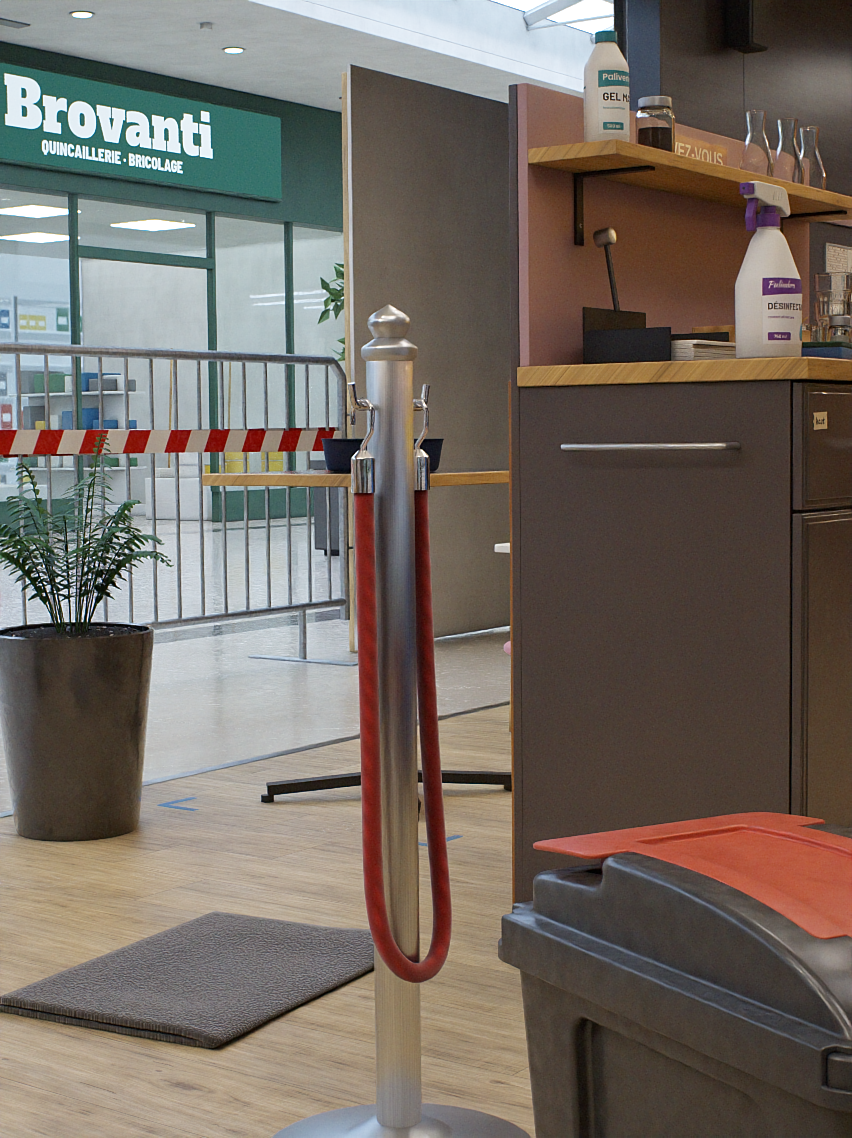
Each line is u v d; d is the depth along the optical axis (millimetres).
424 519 2066
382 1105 2064
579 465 2727
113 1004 2610
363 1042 2504
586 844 1425
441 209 7350
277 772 4540
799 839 1429
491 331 7664
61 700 3724
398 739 2027
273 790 4163
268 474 3989
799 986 1173
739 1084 1221
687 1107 1302
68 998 2641
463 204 7472
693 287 3178
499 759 4688
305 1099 2289
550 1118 1439
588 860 2762
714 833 1472
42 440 5723
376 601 1996
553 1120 1435
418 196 7223
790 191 3128
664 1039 1292
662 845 1439
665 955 1298
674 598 2649
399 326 2001
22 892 3355
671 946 1291
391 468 2006
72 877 3468
